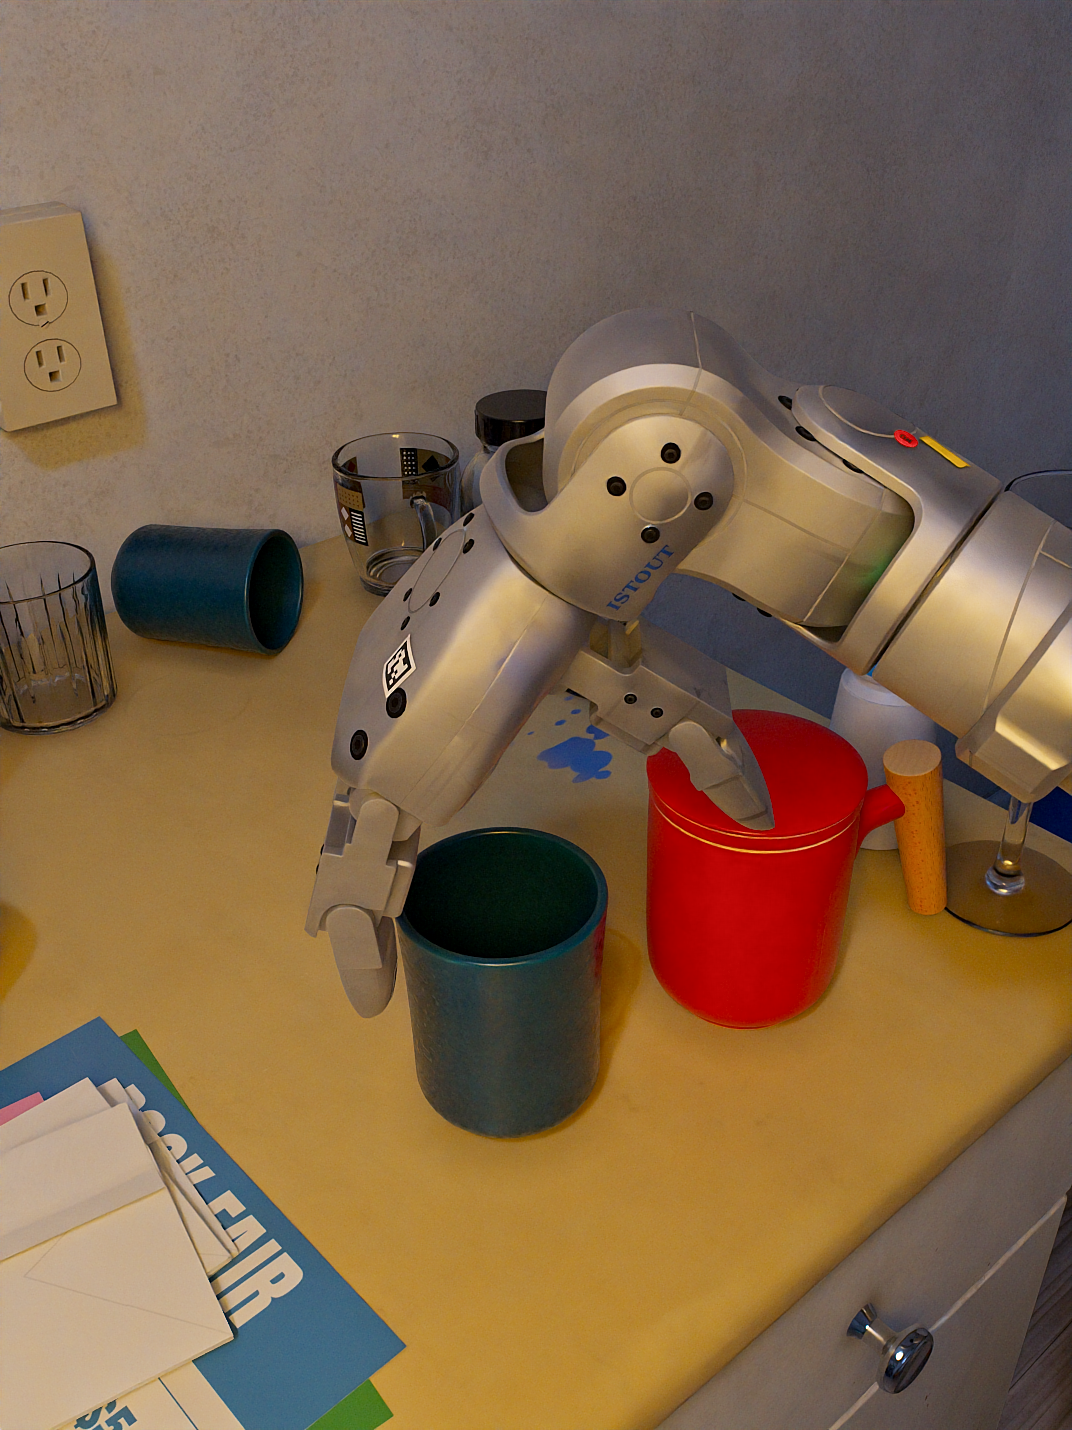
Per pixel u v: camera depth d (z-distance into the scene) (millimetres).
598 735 770
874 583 344
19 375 775
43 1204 480
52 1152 497
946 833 688
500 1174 514
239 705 805
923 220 1327
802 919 528
